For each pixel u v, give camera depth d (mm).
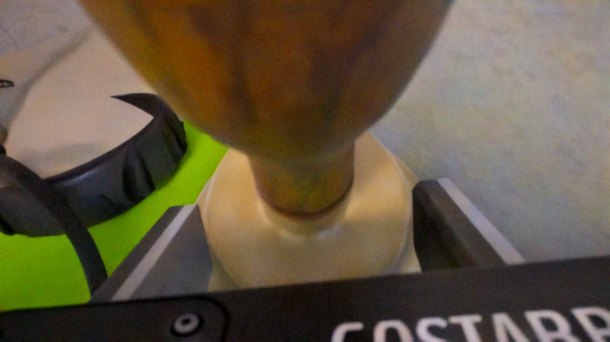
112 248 305
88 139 399
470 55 242
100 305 53
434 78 270
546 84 217
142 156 317
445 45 251
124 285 79
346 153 57
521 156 249
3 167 286
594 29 189
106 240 311
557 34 201
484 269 51
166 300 53
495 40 226
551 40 205
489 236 81
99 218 311
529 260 283
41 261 303
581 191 231
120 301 54
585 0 186
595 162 217
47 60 513
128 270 85
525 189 258
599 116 205
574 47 199
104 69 487
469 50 241
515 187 263
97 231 317
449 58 254
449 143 287
